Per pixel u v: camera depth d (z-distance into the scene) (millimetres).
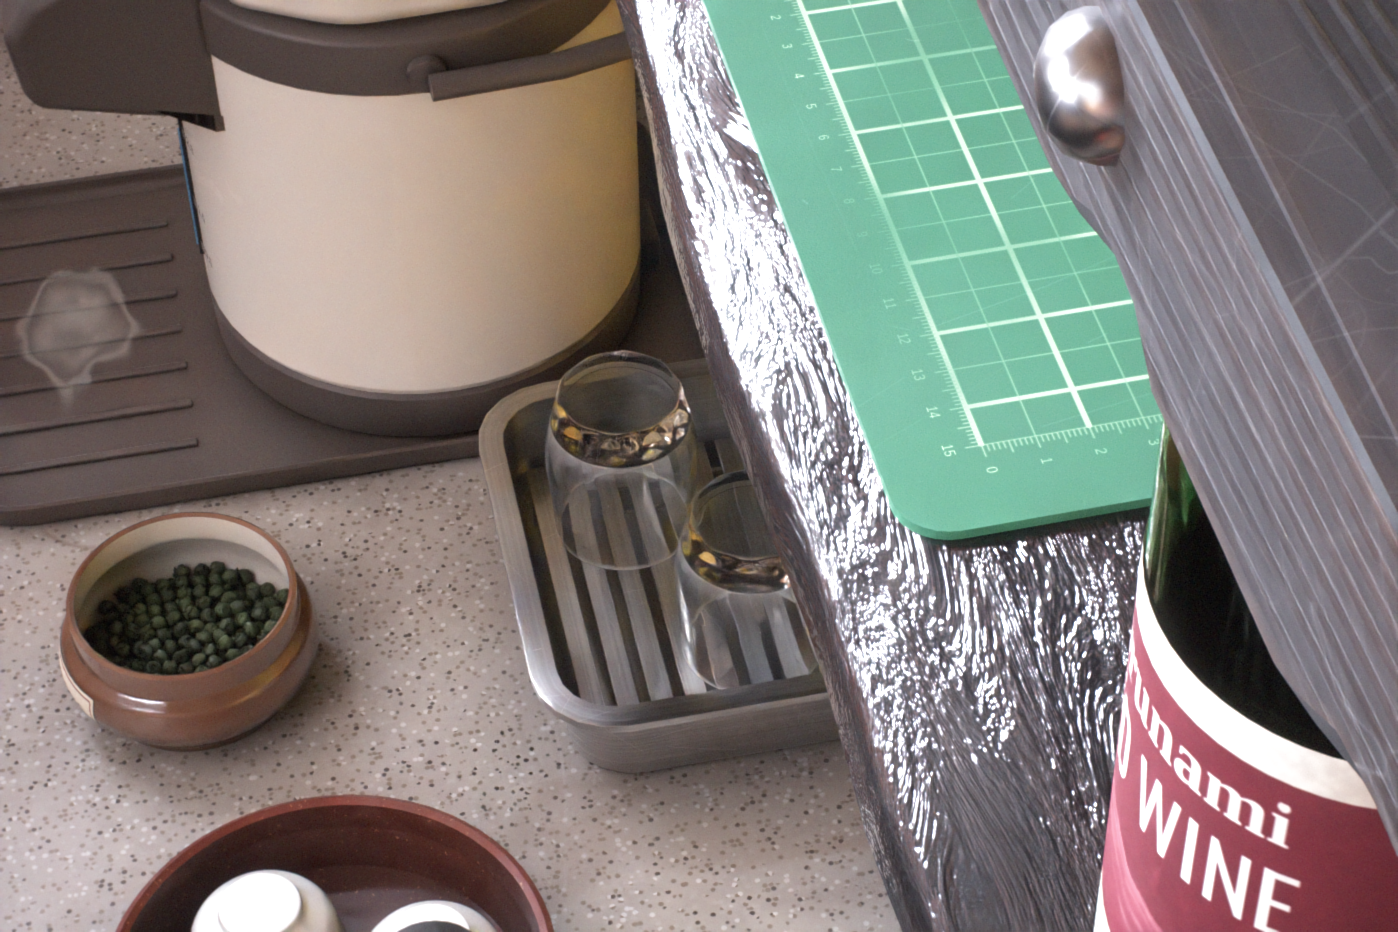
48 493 1350
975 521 690
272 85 1240
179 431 1376
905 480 699
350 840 1199
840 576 683
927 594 679
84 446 1370
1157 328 275
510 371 1352
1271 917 466
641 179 1492
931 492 697
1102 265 749
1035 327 734
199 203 1348
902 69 803
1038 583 681
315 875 1201
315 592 1312
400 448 1354
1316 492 240
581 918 1192
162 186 1492
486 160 1266
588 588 1282
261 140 1266
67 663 1242
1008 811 637
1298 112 257
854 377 723
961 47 809
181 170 1491
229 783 1241
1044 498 695
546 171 1289
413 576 1318
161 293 1436
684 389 1330
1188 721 455
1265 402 249
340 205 1275
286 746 1254
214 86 1263
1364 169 252
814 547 692
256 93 1248
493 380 1352
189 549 1297
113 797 1237
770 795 1233
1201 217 258
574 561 1320
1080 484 698
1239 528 261
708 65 810
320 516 1344
